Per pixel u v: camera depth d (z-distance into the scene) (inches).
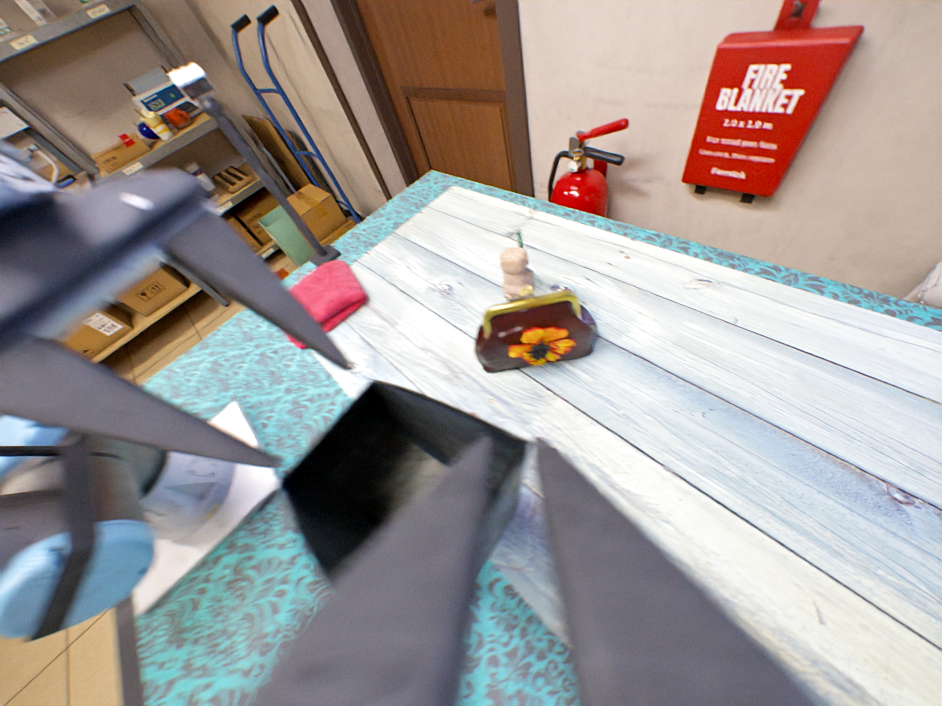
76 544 9.50
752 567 11.12
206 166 91.02
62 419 5.19
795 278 16.72
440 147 60.45
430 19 43.74
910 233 21.86
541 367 17.55
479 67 43.71
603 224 22.67
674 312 17.36
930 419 12.12
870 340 14.16
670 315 17.32
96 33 69.27
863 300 15.22
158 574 16.05
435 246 26.22
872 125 19.81
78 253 5.48
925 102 18.01
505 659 11.43
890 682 9.11
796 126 20.69
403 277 25.02
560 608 2.59
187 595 15.54
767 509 11.87
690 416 14.29
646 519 12.62
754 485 12.36
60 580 9.46
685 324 16.81
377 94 59.24
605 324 18.04
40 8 58.31
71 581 9.69
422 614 2.18
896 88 18.33
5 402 4.92
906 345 13.69
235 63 80.32
